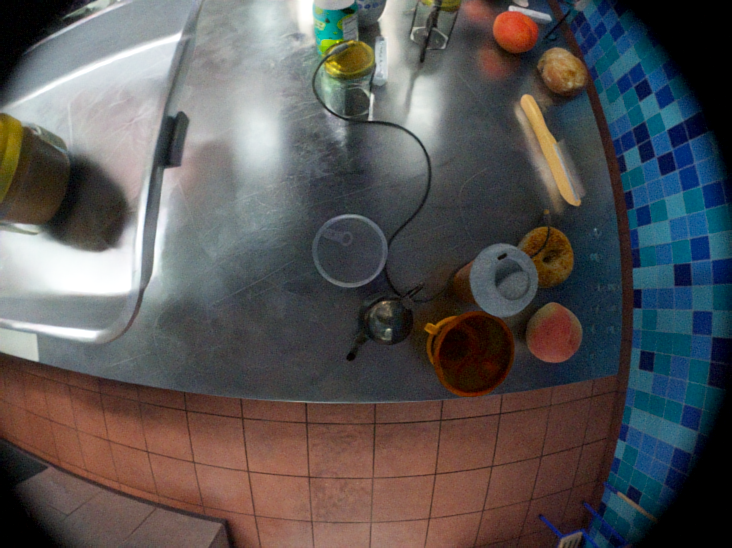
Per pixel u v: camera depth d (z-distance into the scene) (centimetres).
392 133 41.2
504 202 40.5
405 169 40.9
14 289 17.6
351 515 124.9
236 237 40.8
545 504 122.6
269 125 41.5
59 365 40.4
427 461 125.9
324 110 41.5
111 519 94.8
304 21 42.6
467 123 41.1
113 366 40.2
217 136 41.6
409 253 40.3
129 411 129.0
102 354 40.4
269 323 40.2
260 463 127.0
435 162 40.9
